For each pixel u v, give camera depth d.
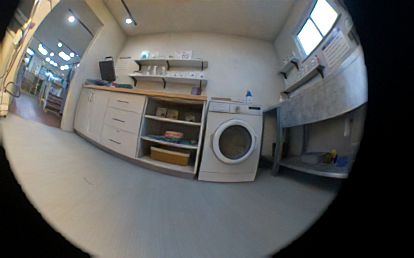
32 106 0.993
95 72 1.814
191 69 1.958
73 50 3.142
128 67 2.221
